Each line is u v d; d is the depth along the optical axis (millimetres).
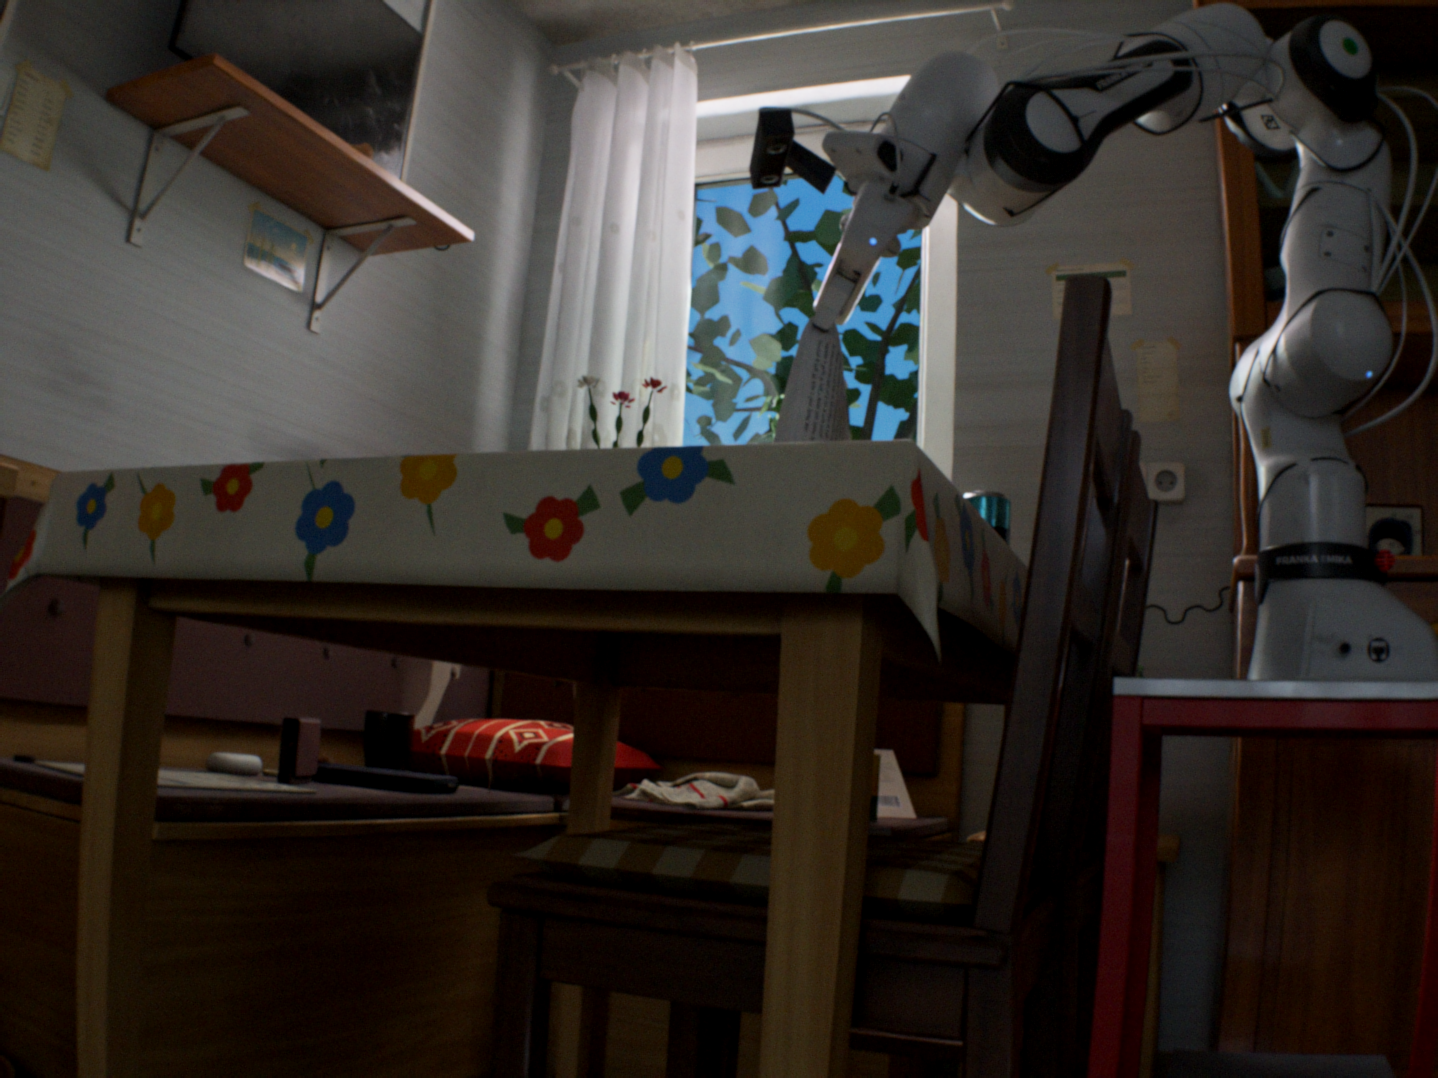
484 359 2546
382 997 1536
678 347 2473
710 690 1777
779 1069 725
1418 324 1687
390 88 2023
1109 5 2286
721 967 832
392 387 2256
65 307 1552
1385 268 1061
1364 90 1127
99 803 986
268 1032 1330
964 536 842
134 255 1667
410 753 1955
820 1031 720
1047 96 1044
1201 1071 1121
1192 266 2138
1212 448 2070
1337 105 1142
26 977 1203
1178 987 1924
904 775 2147
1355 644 1060
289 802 1357
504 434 2620
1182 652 2030
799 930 736
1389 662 1048
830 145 1102
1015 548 2178
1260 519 1171
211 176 1805
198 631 1728
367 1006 1505
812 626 767
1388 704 931
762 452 758
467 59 2460
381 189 1891
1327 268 1127
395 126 2041
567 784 2005
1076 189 2250
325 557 868
